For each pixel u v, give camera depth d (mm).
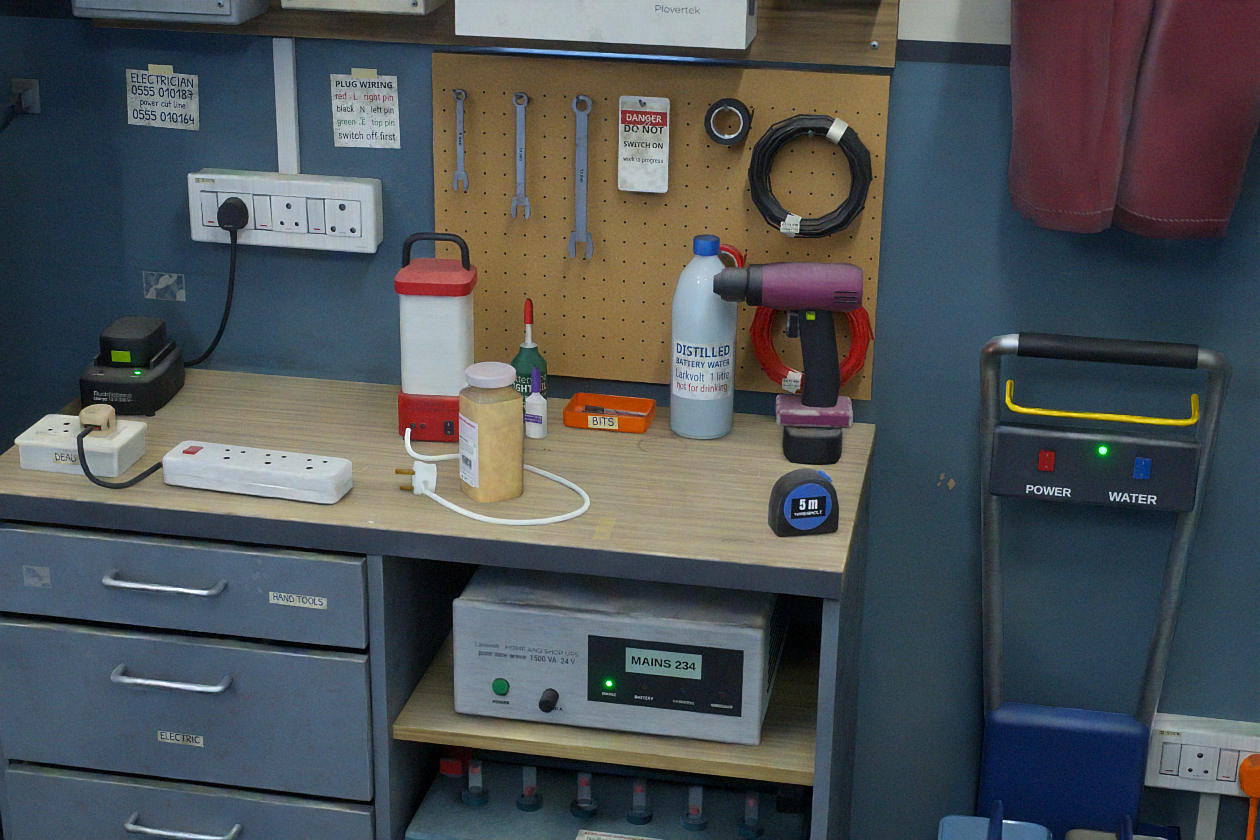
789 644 2525
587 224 2486
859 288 2331
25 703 2372
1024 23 2187
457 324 2385
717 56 2381
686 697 2264
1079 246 2395
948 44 2343
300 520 2219
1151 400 2442
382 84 2489
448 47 2459
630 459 2396
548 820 2380
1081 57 2162
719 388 2430
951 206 2408
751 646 2228
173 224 2610
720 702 2258
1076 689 2592
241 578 2257
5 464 2354
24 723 2382
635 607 2276
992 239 2412
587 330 2534
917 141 2389
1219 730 2533
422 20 2435
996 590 2476
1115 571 2527
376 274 2580
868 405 2514
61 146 2602
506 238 2512
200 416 2508
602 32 2302
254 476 2262
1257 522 2470
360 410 2536
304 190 2512
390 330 2603
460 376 2409
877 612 2608
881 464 2537
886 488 2547
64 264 2660
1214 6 2118
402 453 2403
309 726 2307
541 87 2437
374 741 2314
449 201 2510
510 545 2177
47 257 2661
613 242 2487
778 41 2361
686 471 2363
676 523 2223
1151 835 2598
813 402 2391
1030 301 2429
